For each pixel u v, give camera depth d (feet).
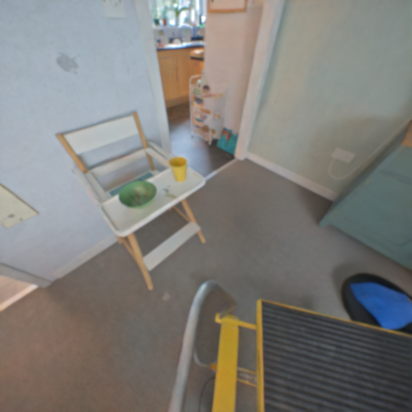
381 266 3.890
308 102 4.420
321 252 4.116
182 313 3.237
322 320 1.495
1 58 1.638
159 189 2.187
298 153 5.324
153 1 9.154
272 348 1.364
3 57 1.643
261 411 1.150
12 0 1.510
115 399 2.497
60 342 2.934
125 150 3.087
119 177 3.322
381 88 3.399
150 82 2.690
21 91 1.842
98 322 3.132
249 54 5.120
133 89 2.607
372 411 1.148
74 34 1.876
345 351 1.355
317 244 4.264
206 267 3.846
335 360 1.318
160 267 3.838
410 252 3.387
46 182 2.496
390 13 2.889
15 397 2.504
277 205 5.160
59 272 3.559
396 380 1.248
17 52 1.683
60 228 3.061
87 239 3.638
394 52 3.065
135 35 2.254
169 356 2.821
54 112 2.124
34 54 1.762
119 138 2.614
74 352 2.847
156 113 3.068
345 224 4.058
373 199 3.386
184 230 3.382
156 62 2.579
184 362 0.771
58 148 2.364
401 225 3.276
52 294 3.445
